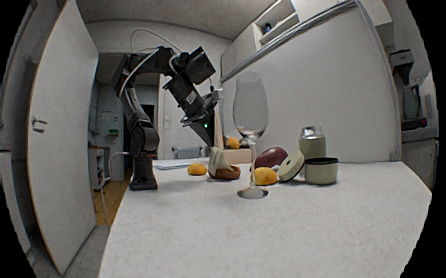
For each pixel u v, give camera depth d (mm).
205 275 82
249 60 926
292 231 128
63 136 680
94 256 607
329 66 461
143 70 399
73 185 777
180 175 490
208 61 306
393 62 178
